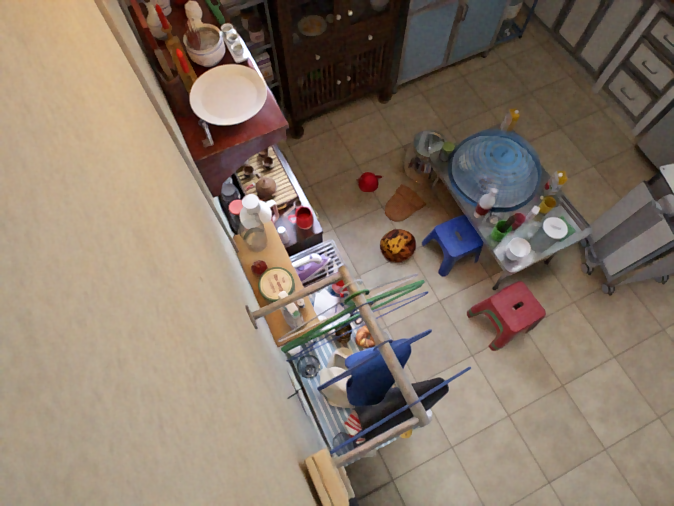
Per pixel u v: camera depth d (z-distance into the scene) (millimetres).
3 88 191
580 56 3558
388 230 3135
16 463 101
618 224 2527
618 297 2913
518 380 2719
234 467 285
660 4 2822
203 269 560
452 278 2986
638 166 3304
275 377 900
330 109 3567
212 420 283
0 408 104
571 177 3277
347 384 1161
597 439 2582
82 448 129
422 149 3062
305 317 1578
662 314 2863
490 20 3343
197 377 294
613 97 3438
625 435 2587
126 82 644
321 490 620
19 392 113
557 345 2798
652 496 2463
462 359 2775
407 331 2850
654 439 2576
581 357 2766
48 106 240
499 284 2869
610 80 3399
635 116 3334
